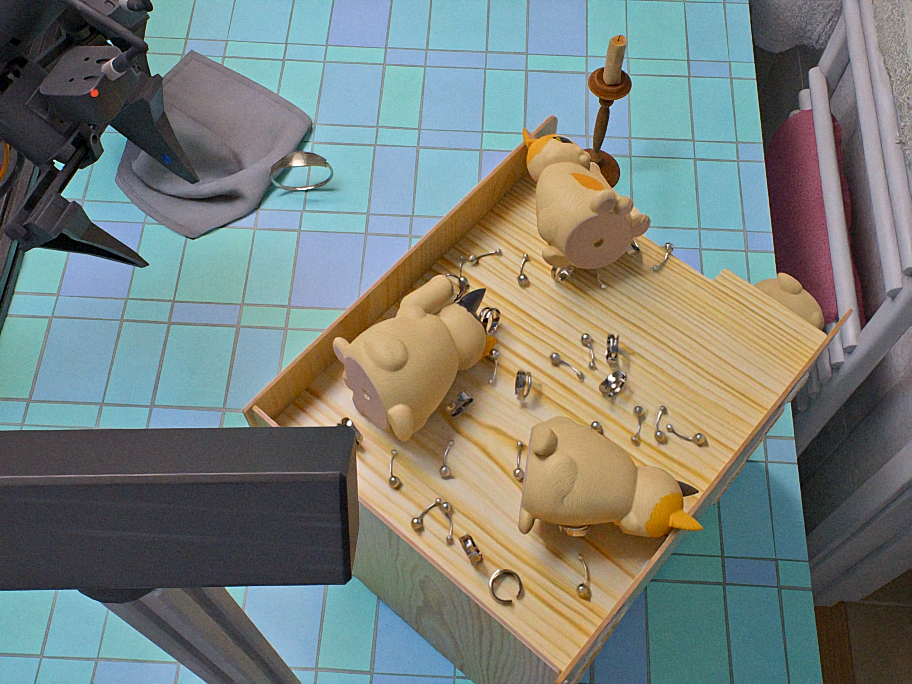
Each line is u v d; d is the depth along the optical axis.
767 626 0.847
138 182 1.052
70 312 0.983
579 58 1.135
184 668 0.831
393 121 1.093
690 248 1.019
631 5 1.172
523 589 0.627
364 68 1.127
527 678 0.640
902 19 0.971
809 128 1.311
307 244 1.020
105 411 0.935
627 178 1.059
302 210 1.039
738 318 0.716
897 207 1.025
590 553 0.638
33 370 0.955
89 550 0.218
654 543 0.641
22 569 0.219
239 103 1.102
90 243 0.726
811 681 0.828
